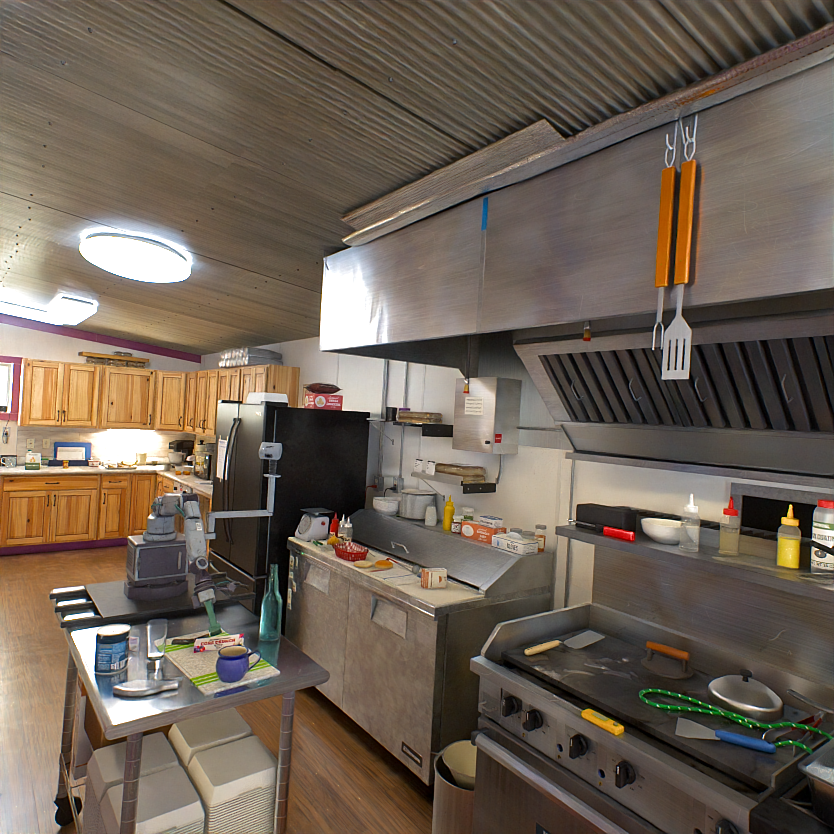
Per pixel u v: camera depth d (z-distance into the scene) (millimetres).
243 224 2725
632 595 2269
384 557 3358
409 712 2698
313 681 1772
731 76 1278
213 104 1753
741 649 1951
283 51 1458
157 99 1760
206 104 1749
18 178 2557
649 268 1516
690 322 1860
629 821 1555
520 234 1883
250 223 2686
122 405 7187
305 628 3544
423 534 3438
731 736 1561
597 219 1651
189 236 3012
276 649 1935
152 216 2786
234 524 4047
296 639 3630
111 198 2627
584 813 1590
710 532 2045
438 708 2592
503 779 1909
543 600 2993
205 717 2114
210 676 1712
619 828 1527
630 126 1485
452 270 2145
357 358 4763
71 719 2398
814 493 2147
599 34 1274
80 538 6709
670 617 2145
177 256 3266
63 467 6762
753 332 1709
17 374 6804
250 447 3886
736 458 2127
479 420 3286
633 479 2738
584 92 1460
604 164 1642
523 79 1447
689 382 1998
